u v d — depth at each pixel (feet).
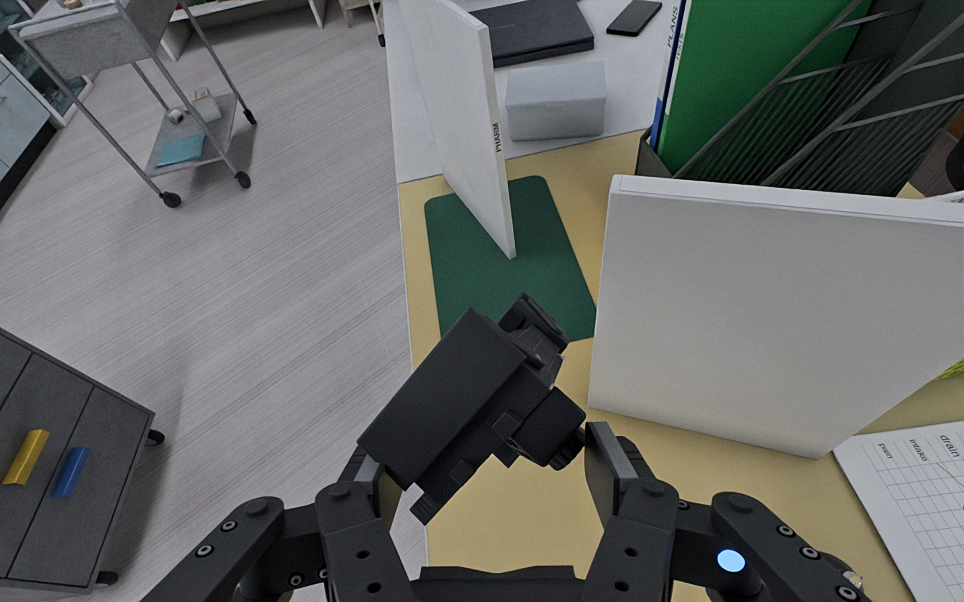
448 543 1.527
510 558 1.476
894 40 1.723
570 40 3.257
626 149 2.589
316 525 0.365
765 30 1.743
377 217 7.061
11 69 9.363
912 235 0.777
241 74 10.734
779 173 1.629
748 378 1.260
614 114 2.824
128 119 10.194
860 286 0.895
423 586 0.287
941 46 1.576
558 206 2.396
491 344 0.397
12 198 8.911
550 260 2.177
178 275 6.923
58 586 3.774
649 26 3.405
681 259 0.982
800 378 1.188
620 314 1.205
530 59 3.331
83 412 4.227
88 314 6.700
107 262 7.344
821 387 1.192
